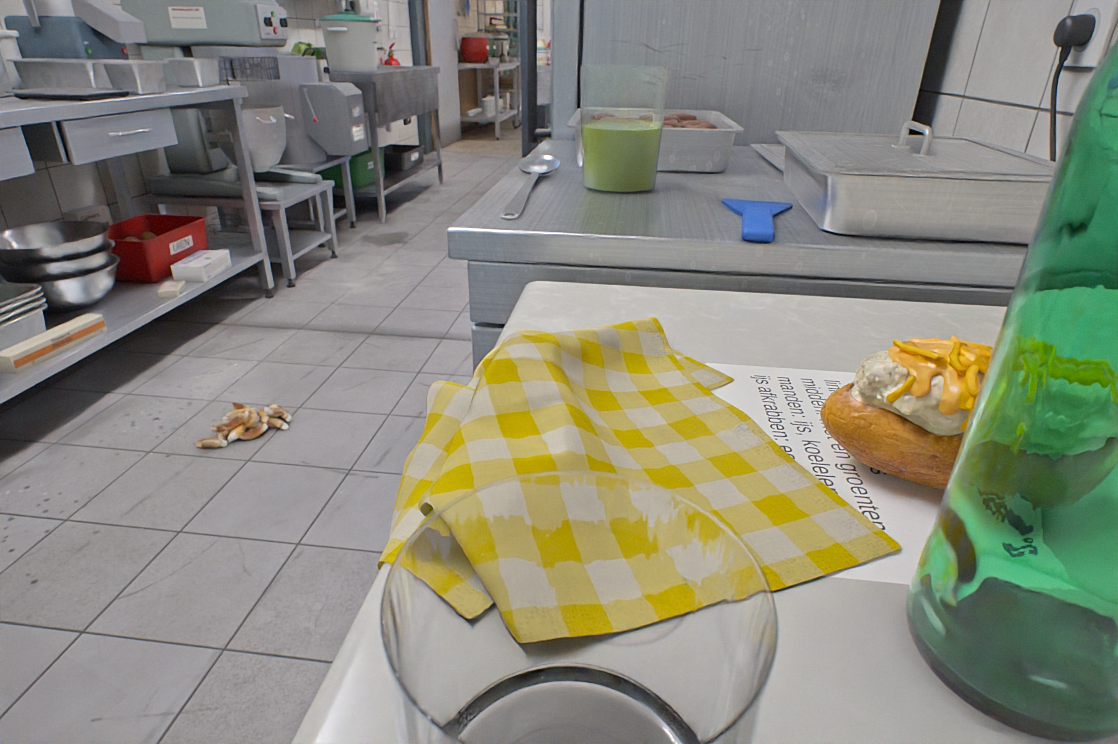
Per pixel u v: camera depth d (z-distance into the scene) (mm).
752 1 1194
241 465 1820
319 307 2905
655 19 1226
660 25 1229
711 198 828
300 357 2445
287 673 1226
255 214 2827
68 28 2266
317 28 4603
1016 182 608
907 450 321
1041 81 932
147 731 1119
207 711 1154
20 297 1923
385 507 1666
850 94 1240
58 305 2158
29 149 1871
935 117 1262
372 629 256
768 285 664
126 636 1296
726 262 656
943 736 220
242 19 2743
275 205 2934
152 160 3133
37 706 1157
